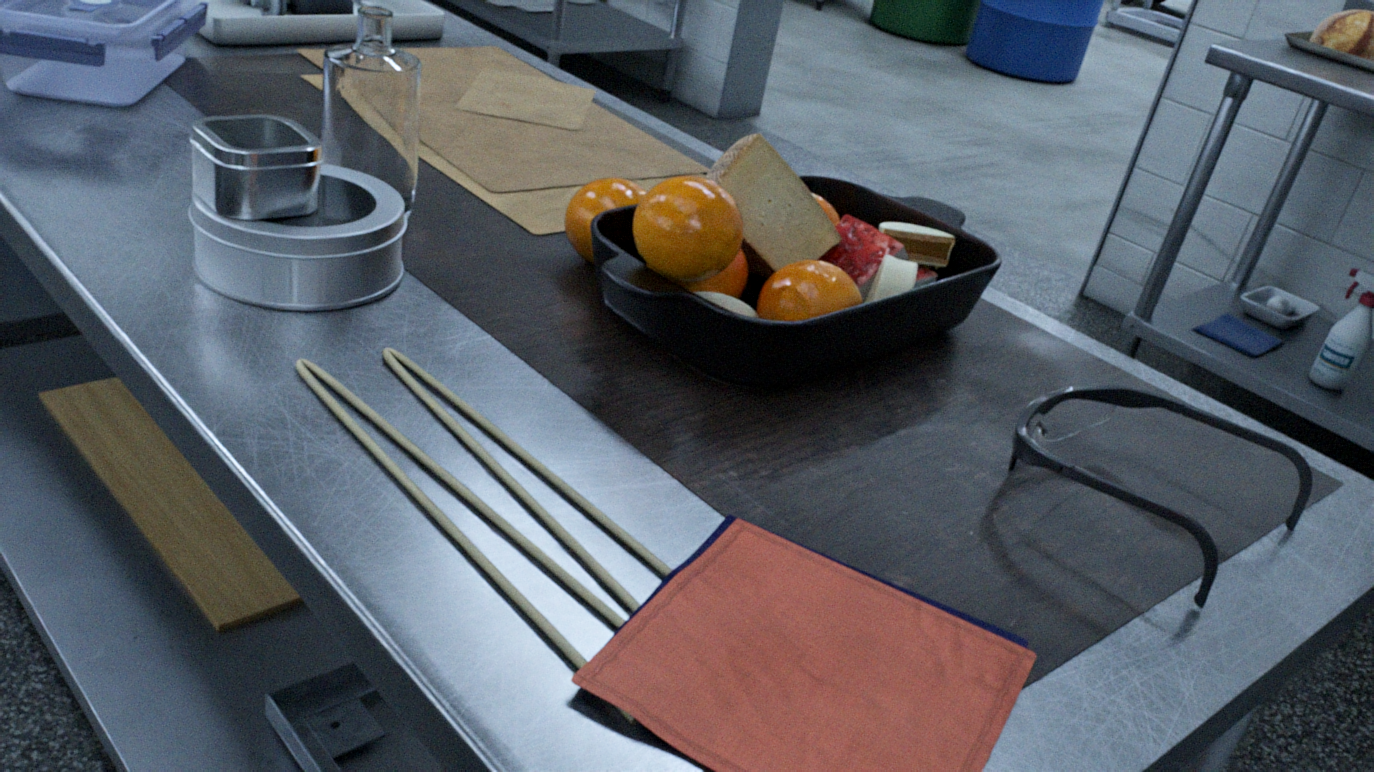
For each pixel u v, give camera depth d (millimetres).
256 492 691
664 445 800
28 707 1622
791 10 6452
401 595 632
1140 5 8523
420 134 1239
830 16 6480
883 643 657
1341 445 2957
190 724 1332
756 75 4519
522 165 1213
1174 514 726
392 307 910
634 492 748
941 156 4553
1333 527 851
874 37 6197
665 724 576
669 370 892
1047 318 1096
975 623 686
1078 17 5733
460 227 1059
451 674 588
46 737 1584
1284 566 796
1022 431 805
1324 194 3001
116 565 1533
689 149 1352
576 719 576
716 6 4395
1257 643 718
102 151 1077
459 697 576
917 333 968
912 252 1044
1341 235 2993
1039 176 4526
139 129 1136
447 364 849
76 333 2464
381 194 942
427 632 611
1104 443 903
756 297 1012
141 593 1496
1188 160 3236
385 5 1660
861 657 645
